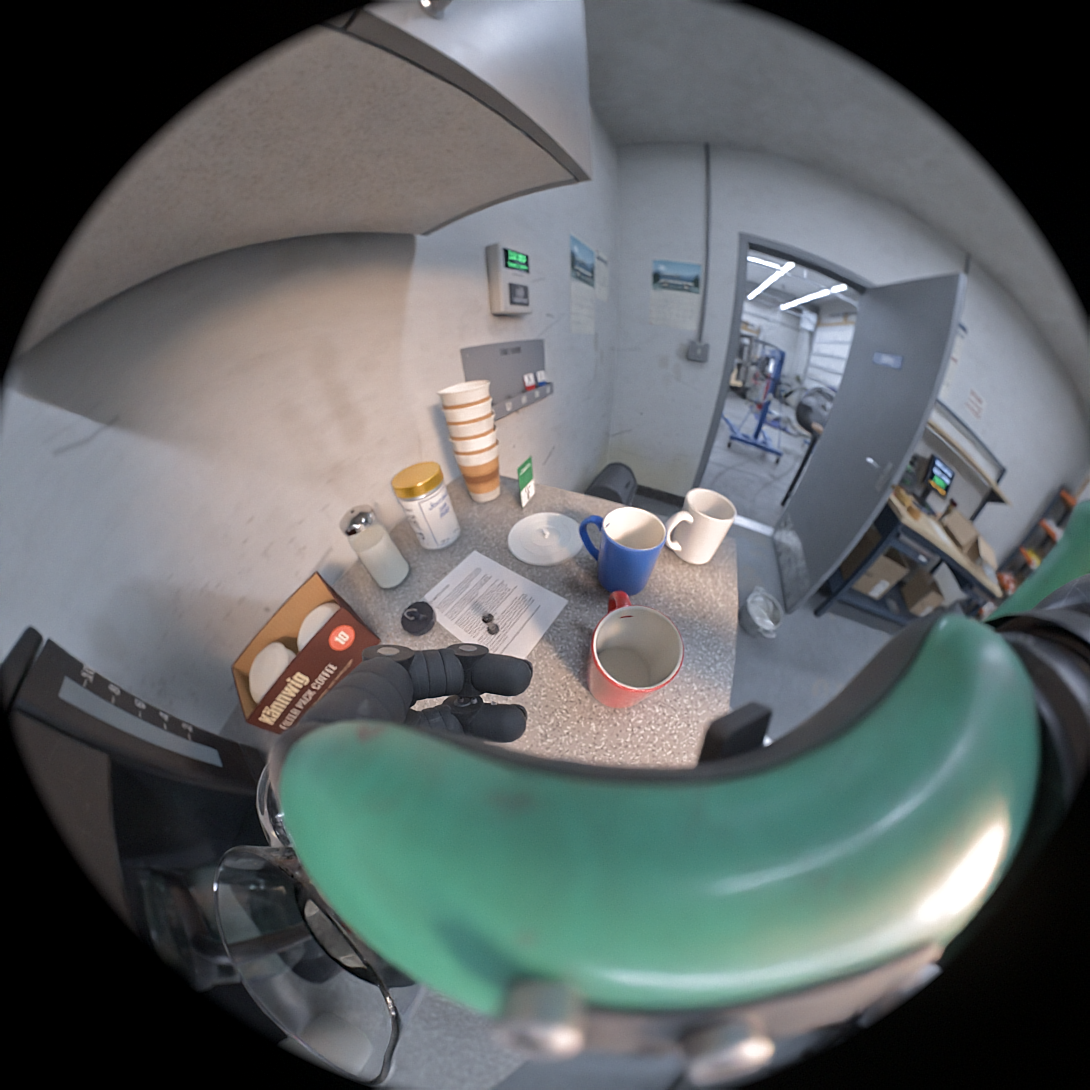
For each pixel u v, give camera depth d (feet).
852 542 2.450
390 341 1.040
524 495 1.569
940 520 1.634
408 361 1.216
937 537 1.330
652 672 0.814
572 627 1.022
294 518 0.927
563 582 1.186
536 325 2.133
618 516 1.083
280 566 0.892
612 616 0.726
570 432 3.851
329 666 0.712
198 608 0.439
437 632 1.001
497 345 1.810
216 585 0.541
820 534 3.395
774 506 6.586
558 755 0.674
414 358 1.242
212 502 0.483
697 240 2.181
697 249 2.328
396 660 0.258
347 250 0.478
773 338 21.682
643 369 4.623
